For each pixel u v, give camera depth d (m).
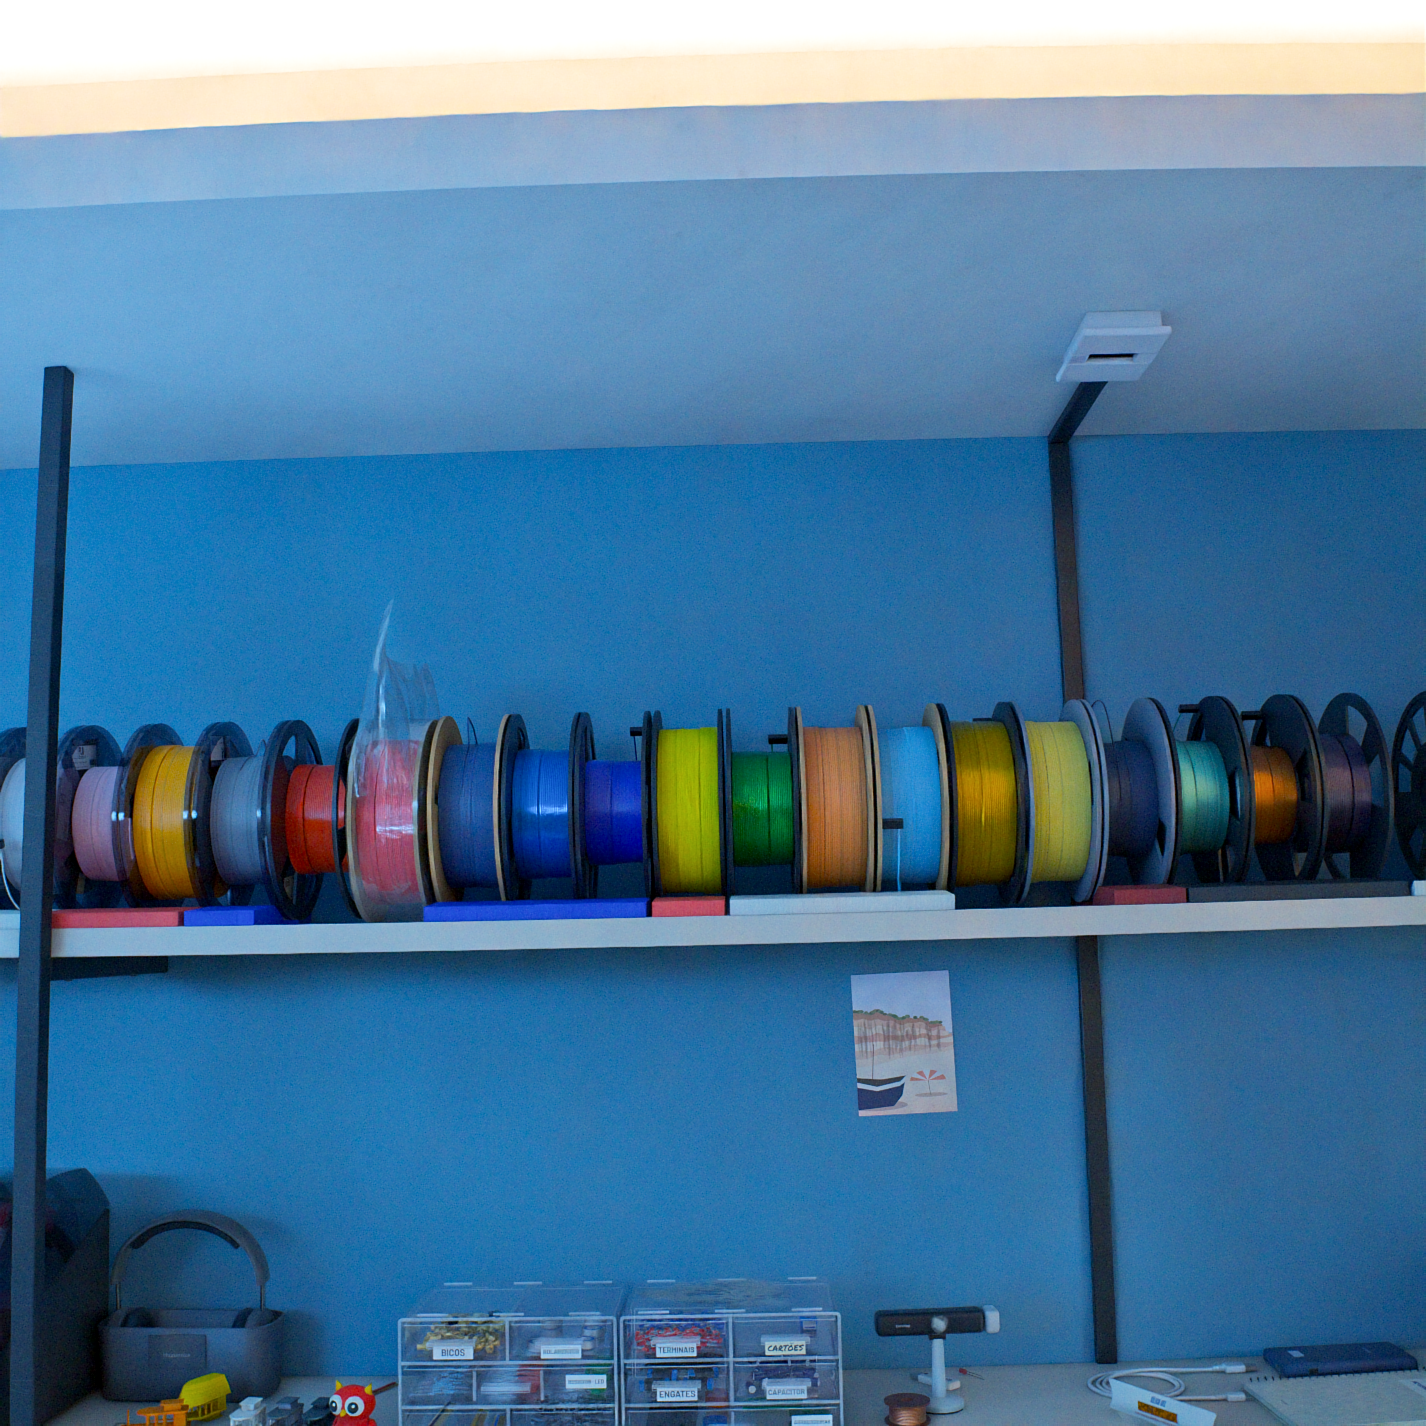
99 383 1.496
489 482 1.744
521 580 1.726
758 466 1.740
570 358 1.470
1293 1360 1.513
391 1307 1.616
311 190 1.126
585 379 1.527
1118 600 1.710
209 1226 1.545
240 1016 1.663
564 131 1.129
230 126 1.135
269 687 1.715
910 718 1.696
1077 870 1.466
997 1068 1.640
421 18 1.242
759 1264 1.615
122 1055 1.659
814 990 1.655
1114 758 1.472
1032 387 1.578
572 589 1.724
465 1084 1.648
